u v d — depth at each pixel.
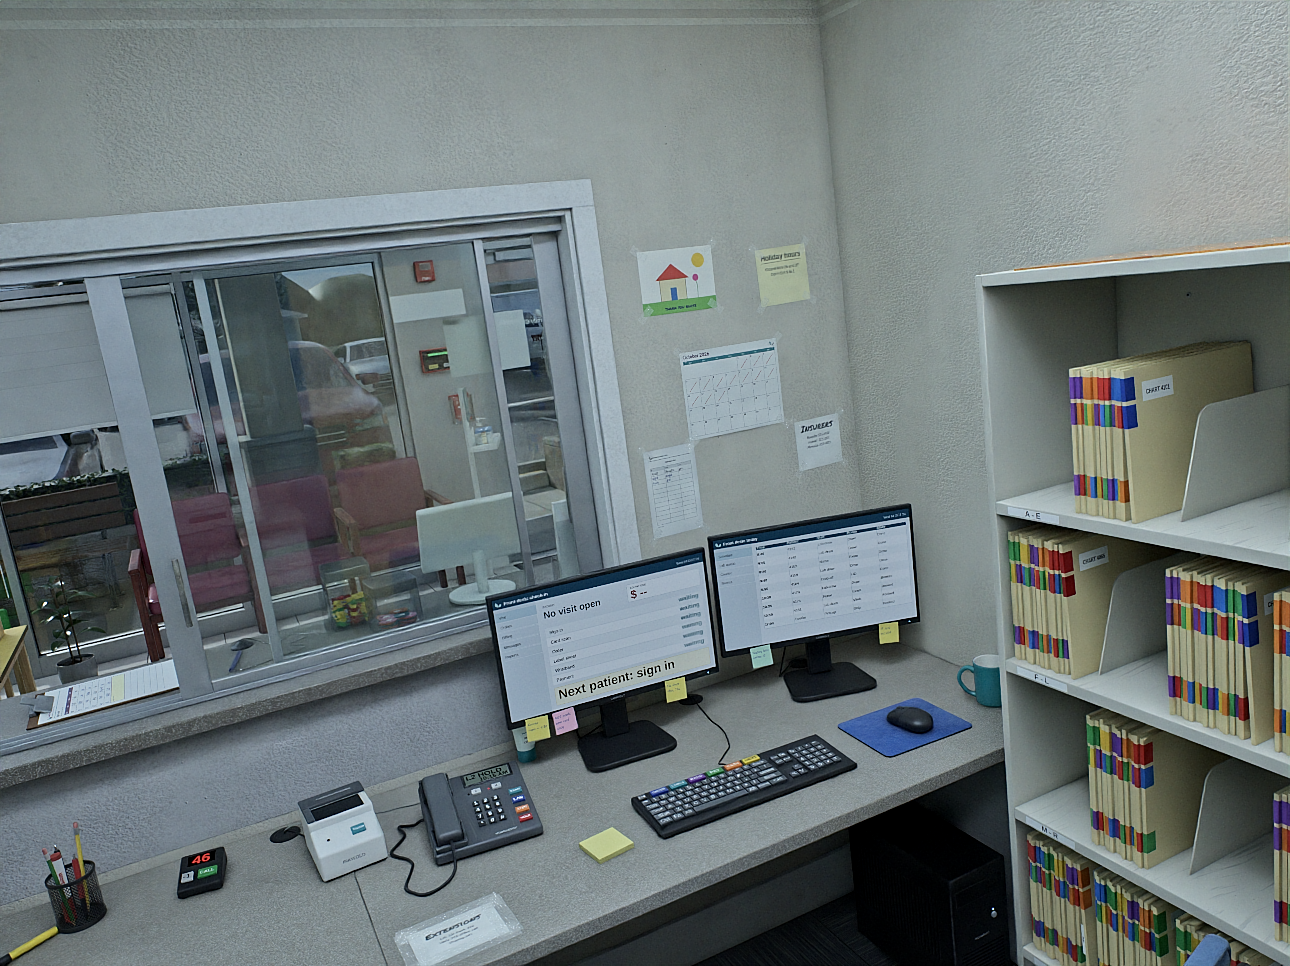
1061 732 1.888
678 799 1.925
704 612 2.244
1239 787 1.629
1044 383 1.759
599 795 2.022
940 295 2.230
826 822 1.821
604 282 2.237
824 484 2.591
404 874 1.827
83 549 6.988
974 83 2.022
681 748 2.180
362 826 1.879
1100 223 1.822
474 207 2.086
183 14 1.821
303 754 2.077
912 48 2.157
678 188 2.304
